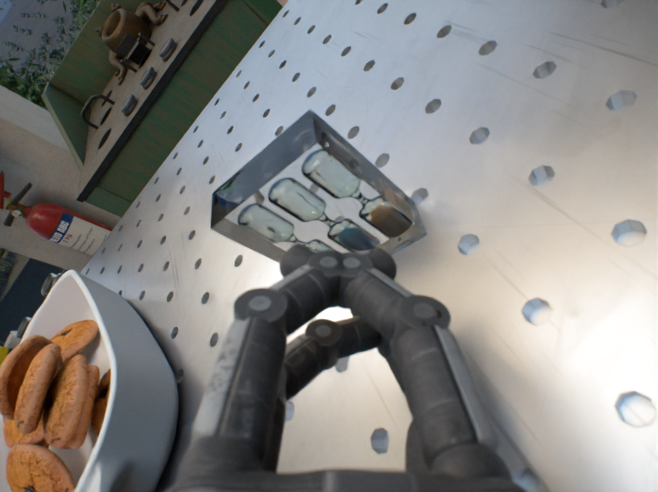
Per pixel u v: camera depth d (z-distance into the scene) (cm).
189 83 69.1
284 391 15.0
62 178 118.5
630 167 18.0
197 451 8.9
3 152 108.5
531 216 20.2
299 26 48.8
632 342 15.4
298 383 15.5
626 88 19.5
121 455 27.1
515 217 20.7
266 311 12.7
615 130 19.1
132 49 81.5
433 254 23.1
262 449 9.6
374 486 6.0
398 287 14.3
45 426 32.5
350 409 22.6
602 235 17.6
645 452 13.9
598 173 18.8
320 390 24.5
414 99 29.6
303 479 8.3
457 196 23.6
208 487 7.7
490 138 23.7
